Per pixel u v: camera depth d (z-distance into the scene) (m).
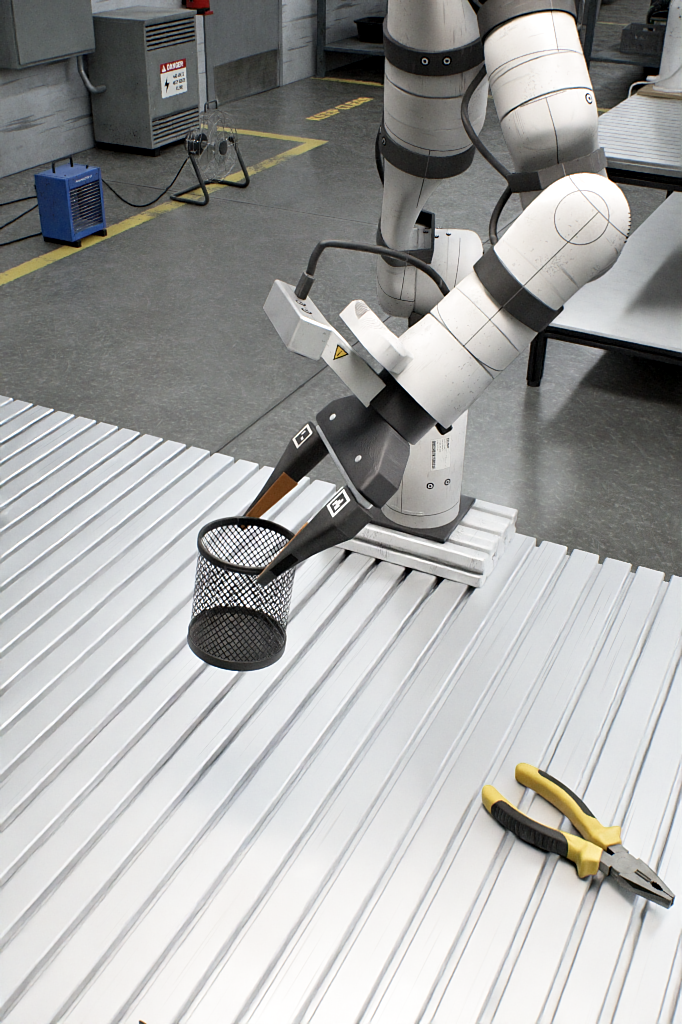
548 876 0.877
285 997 0.768
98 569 1.219
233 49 7.140
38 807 0.916
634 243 4.038
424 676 1.069
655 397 3.434
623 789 0.945
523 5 0.744
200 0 6.451
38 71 5.613
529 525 2.774
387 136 0.954
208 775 0.951
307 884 0.852
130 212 5.076
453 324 0.770
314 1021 0.752
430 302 1.073
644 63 7.627
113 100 5.896
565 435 3.202
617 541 2.715
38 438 1.486
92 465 1.422
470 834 0.898
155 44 5.981
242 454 3.074
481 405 3.365
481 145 0.854
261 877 0.858
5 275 4.318
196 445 3.116
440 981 0.793
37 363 3.591
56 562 1.229
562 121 0.746
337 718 1.028
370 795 0.934
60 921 0.819
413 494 1.193
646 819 0.914
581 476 2.994
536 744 0.990
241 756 0.972
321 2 7.843
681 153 3.062
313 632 1.128
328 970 0.796
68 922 0.818
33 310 3.997
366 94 7.593
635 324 3.344
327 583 1.201
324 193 5.395
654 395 3.446
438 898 0.843
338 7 8.272
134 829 0.898
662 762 0.972
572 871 0.866
